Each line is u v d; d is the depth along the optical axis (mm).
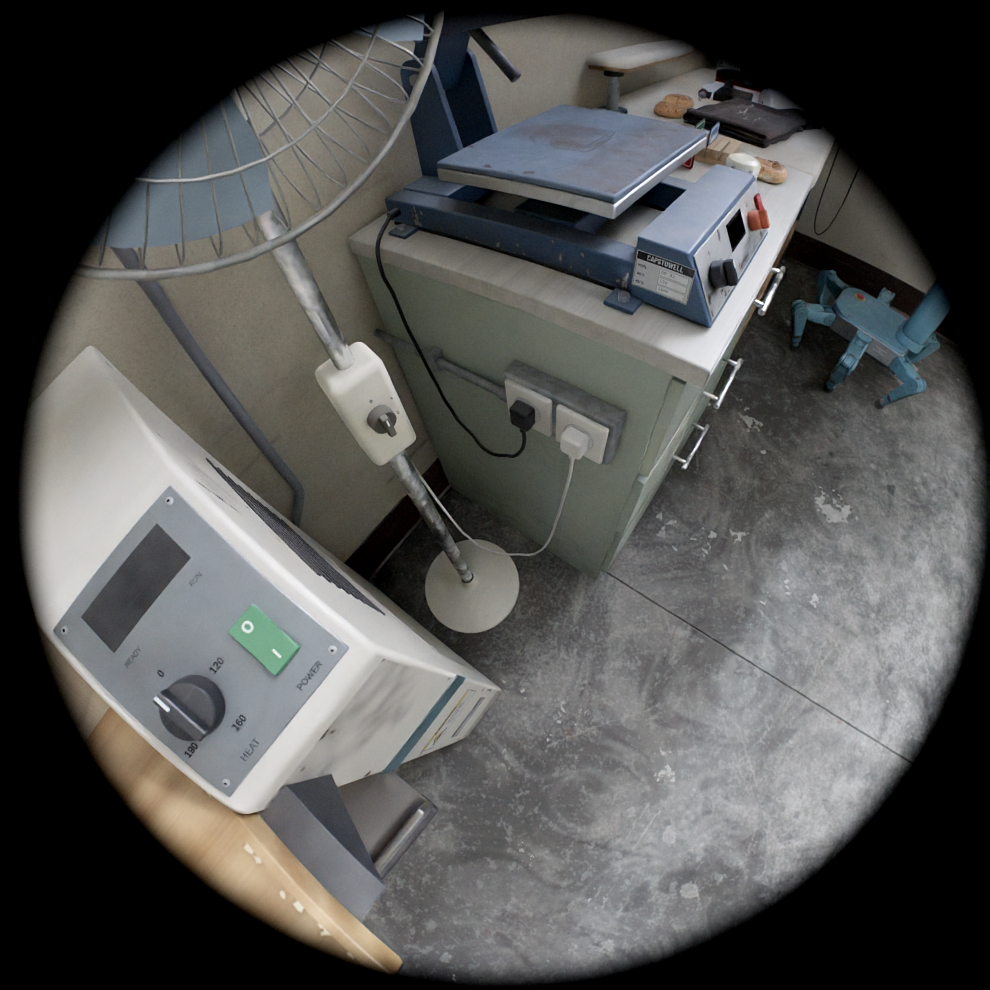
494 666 1114
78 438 268
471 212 529
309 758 258
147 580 221
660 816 889
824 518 1211
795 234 1771
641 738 987
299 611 248
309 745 248
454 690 533
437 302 630
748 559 1180
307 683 241
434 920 808
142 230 194
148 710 206
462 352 702
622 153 432
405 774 995
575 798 934
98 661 201
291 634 244
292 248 307
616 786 938
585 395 575
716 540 1220
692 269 392
